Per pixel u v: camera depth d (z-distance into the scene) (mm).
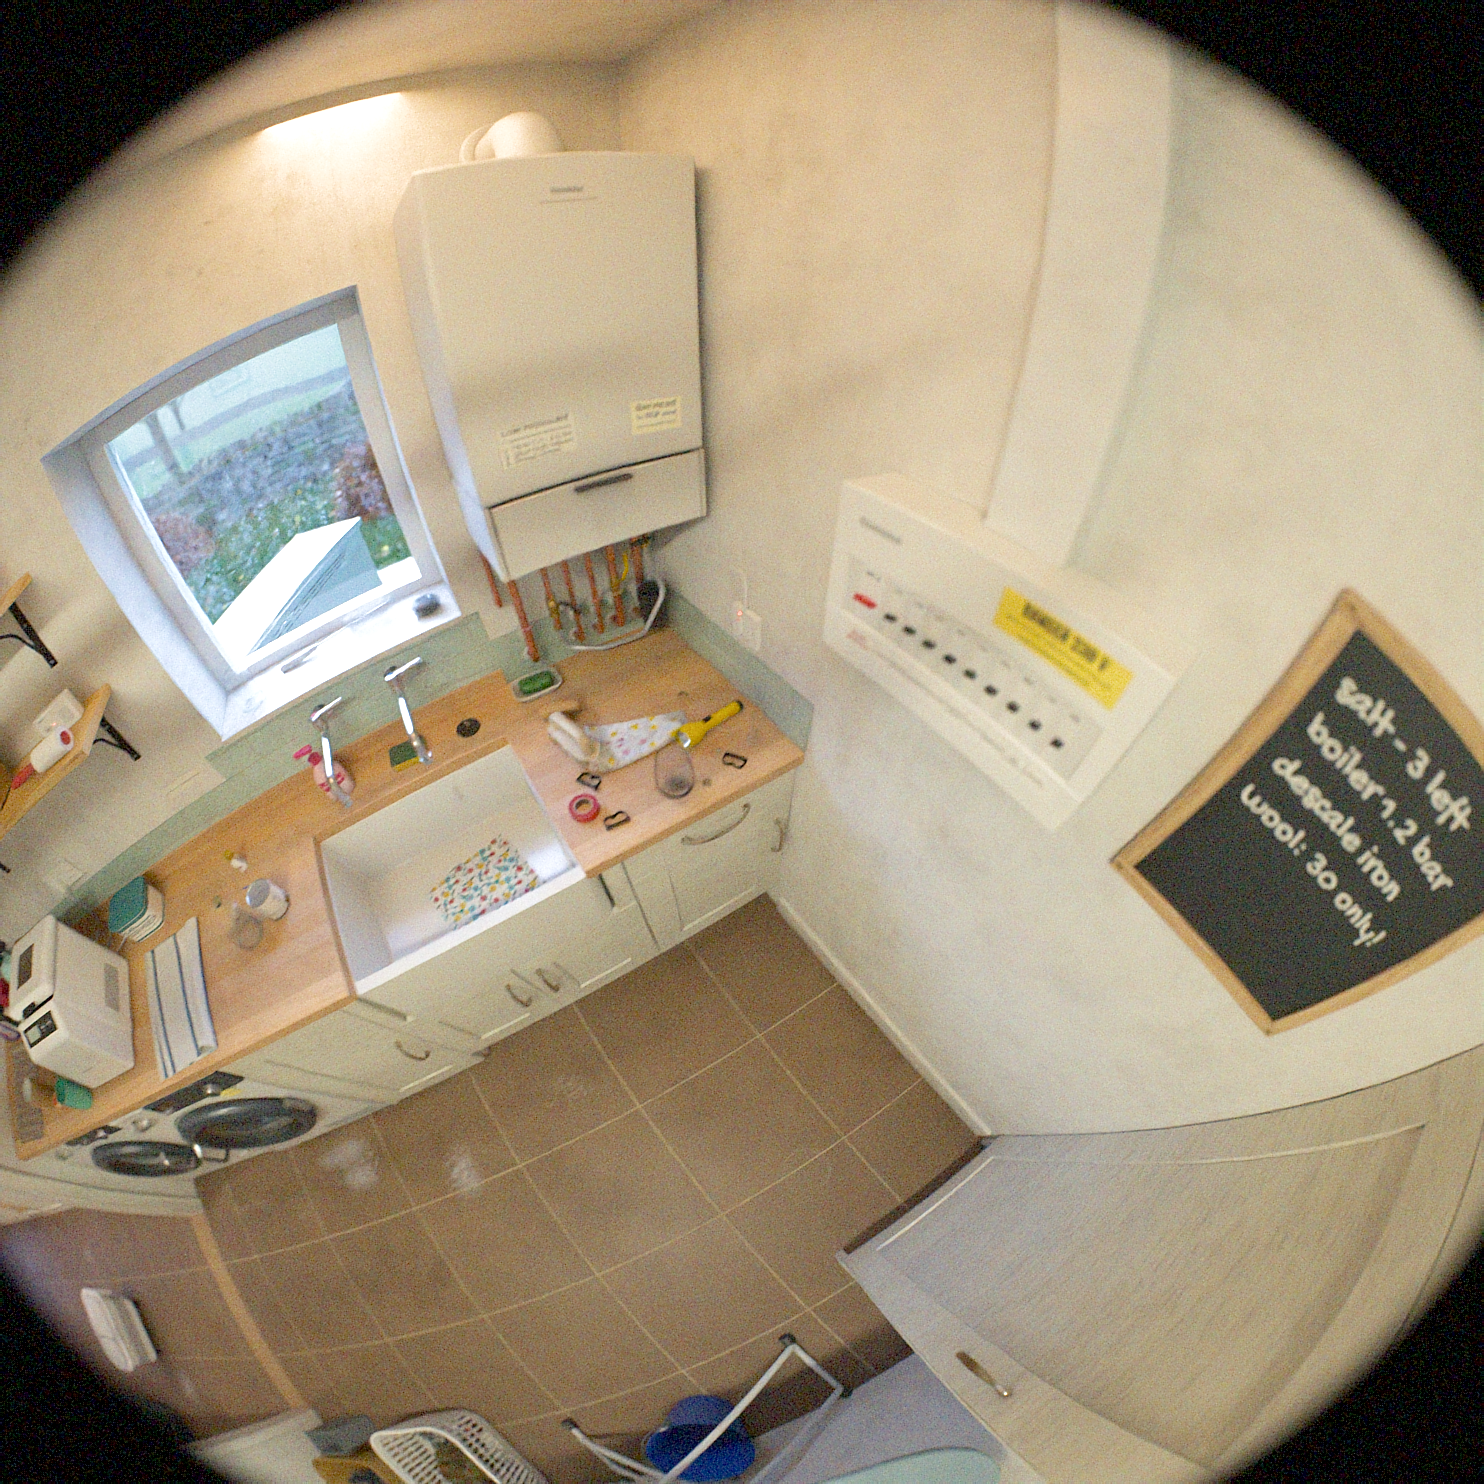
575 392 641
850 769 1052
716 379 737
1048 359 316
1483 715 127
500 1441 548
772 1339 938
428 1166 1257
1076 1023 772
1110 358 271
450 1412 601
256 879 868
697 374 716
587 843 1034
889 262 383
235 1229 899
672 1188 1282
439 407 653
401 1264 1002
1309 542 235
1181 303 202
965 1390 300
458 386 539
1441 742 171
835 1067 1526
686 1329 964
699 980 1721
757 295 552
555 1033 1593
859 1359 866
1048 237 226
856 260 409
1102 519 404
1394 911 236
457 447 659
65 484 342
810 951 1781
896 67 150
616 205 420
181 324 311
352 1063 1047
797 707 1097
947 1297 585
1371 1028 262
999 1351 351
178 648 766
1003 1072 1068
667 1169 1322
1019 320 334
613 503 826
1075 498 385
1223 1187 364
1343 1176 189
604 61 260
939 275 356
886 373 499
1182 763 449
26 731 473
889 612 618
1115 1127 754
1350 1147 213
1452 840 170
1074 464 365
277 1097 947
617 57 252
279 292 393
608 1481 485
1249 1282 179
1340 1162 210
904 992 1343
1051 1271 480
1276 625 298
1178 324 219
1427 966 191
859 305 456
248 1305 679
